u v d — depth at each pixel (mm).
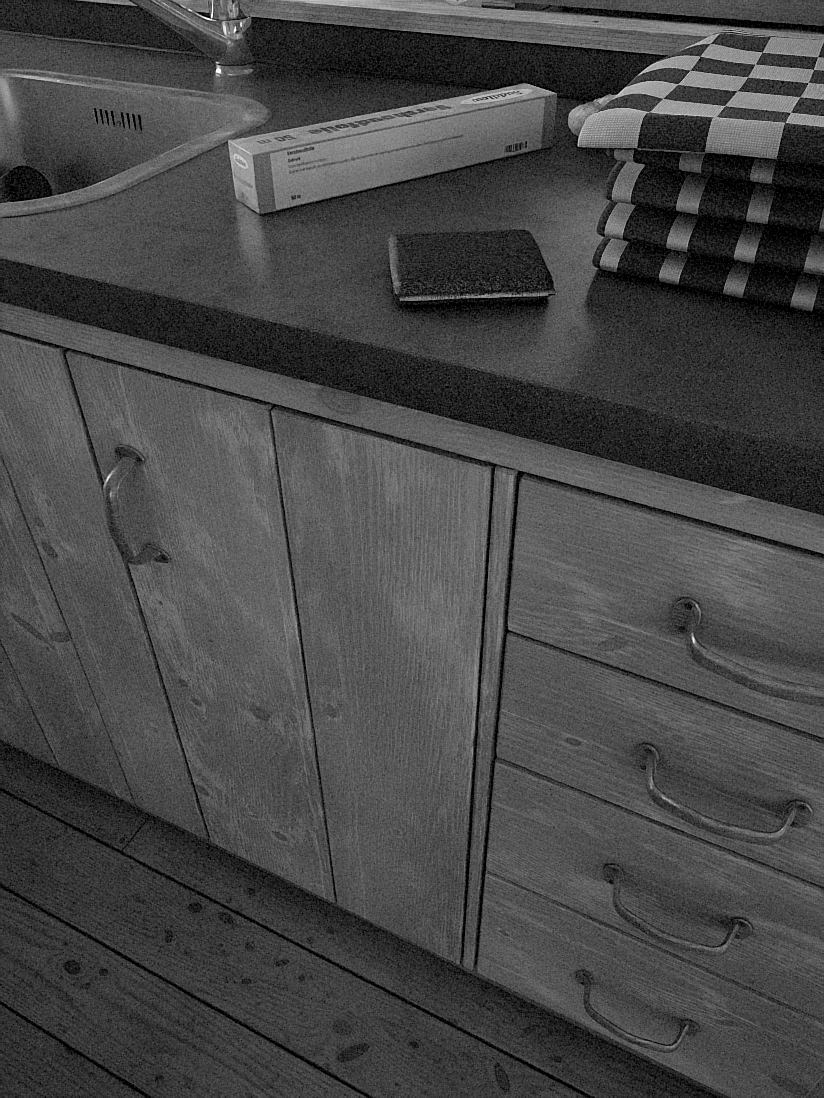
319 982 1157
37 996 1147
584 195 735
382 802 894
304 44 1065
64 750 1216
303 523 686
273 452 654
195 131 986
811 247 547
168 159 812
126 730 1078
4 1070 1081
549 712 690
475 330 555
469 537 613
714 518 515
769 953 748
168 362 648
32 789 1385
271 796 1004
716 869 712
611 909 820
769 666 561
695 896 747
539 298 580
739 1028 843
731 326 555
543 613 625
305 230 683
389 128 730
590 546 569
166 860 1291
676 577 552
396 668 745
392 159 746
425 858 923
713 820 617
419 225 689
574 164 795
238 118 908
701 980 822
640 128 524
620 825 735
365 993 1145
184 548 782
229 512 721
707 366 517
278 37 1075
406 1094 1056
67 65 1104
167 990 1151
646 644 598
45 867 1284
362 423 597
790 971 749
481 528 602
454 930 995
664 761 662
